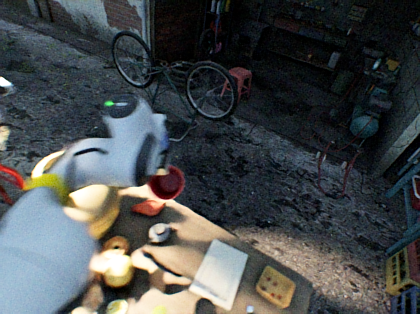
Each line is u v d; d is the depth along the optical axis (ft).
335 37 14.973
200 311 2.253
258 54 16.969
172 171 2.638
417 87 8.857
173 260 2.905
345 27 16.100
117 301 2.498
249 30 17.651
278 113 12.196
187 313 2.523
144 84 9.592
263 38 18.676
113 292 2.562
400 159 8.899
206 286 2.717
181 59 14.687
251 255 3.099
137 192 3.557
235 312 2.596
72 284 0.827
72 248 0.862
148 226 3.183
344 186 8.746
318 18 16.557
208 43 13.840
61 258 0.816
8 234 0.824
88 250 0.928
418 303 5.682
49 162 2.519
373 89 9.523
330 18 16.229
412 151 8.558
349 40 14.665
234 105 8.045
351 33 15.510
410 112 8.390
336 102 14.167
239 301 2.681
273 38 18.640
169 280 2.734
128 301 2.522
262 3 17.715
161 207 3.328
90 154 1.461
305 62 18.454
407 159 8.781
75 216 0.990
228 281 2.793
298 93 14.303
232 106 8.110
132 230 3.109
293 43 18.148
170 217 3.332
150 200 3.366
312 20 16.182
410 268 5.762
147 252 2.445
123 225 3.141
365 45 15.412
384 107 9.380
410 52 11.954
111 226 3.089
